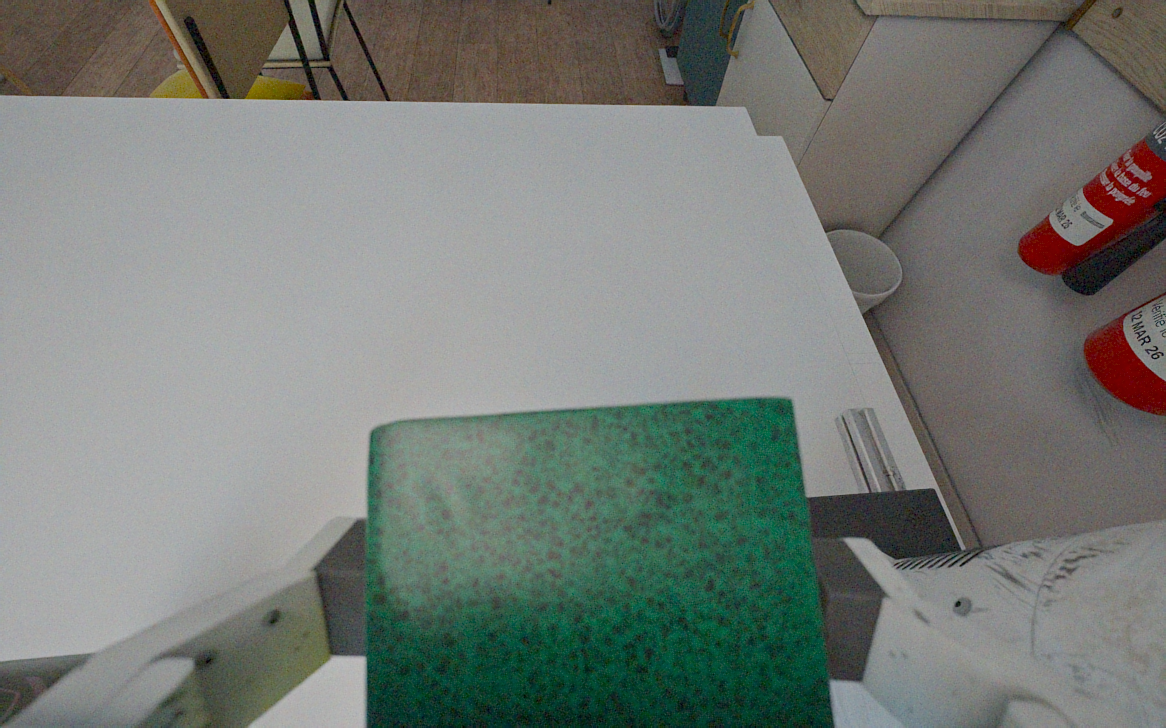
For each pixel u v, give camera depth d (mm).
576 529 69
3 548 260
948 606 137
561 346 350
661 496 69
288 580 70
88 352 322
